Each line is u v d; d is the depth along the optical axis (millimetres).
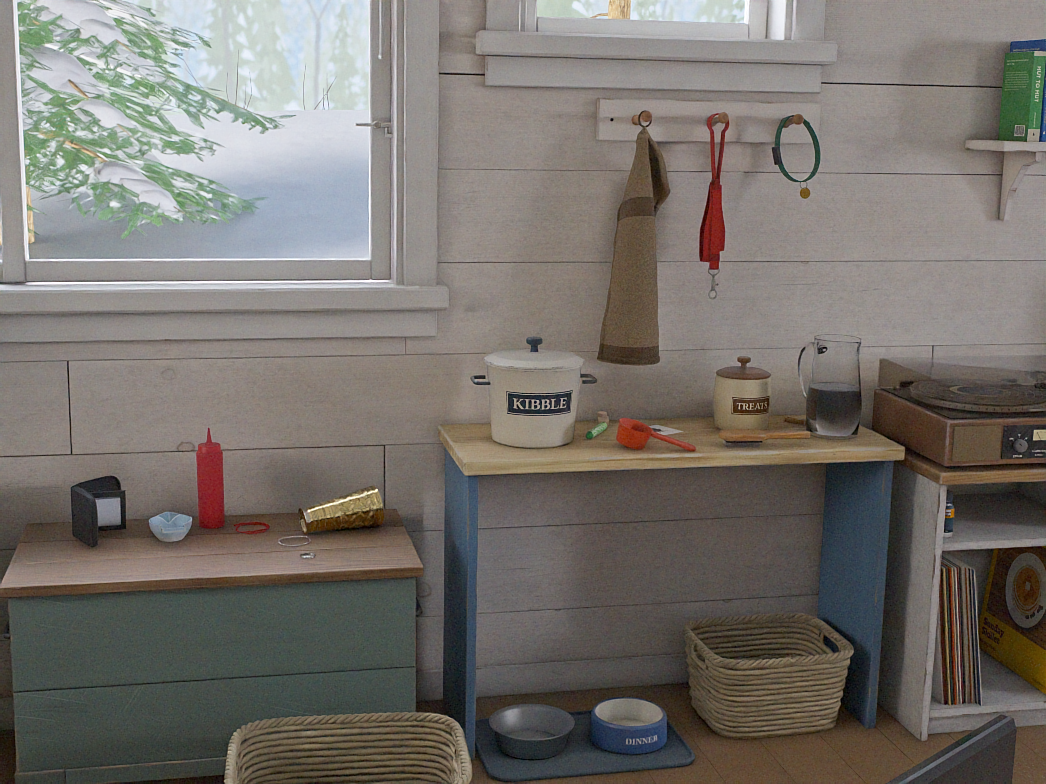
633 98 3096
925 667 3060
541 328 3150
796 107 3157
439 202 3049
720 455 2922
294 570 2688
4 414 2939
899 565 3167
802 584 3404
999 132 3247
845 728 3149
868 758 3004
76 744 2663
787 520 3364
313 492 3108
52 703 2639
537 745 2935
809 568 3400
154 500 3037
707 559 3339
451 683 3101
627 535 3284
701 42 3052
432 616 3223
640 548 3297
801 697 3075
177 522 2901
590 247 3138
